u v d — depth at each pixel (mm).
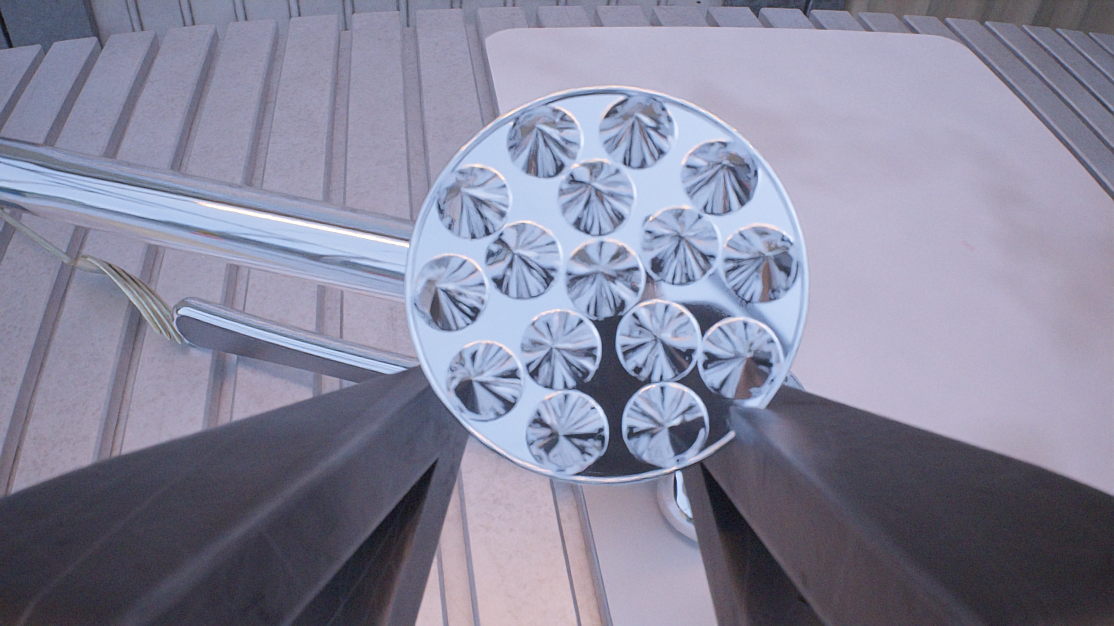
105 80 418
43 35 639
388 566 80
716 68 453
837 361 302
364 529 68
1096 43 571
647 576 237
